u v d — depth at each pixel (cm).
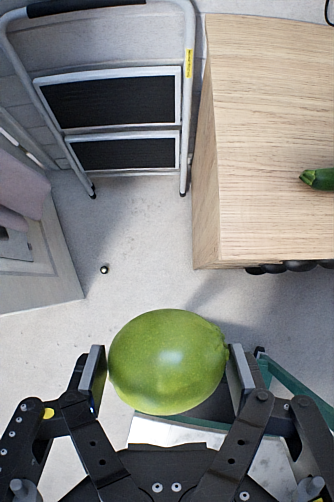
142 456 9.9
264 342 118.7
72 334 121.7
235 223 41.3
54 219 119.5
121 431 117.0
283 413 11.9
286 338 118.5
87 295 123.1
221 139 42.6
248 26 44.6
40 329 122.3
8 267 70.4
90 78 61.3
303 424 10.7
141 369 14.3
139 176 127.1
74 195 127.3
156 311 16.8
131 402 15.0
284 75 43.4
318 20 46.2
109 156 94.0
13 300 65.8
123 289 122.8
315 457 9.1
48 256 100.6
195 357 14.3
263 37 44.3
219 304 120.9
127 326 16.7
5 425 118.5
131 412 117.7
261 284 121.1
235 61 43.9
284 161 42.0
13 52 52.0
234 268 112.7
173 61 63.2
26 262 80.7
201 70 66.4
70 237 125.6
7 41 48.9
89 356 15.3
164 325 15.3
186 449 10.2
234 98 43.2
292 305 119.7
